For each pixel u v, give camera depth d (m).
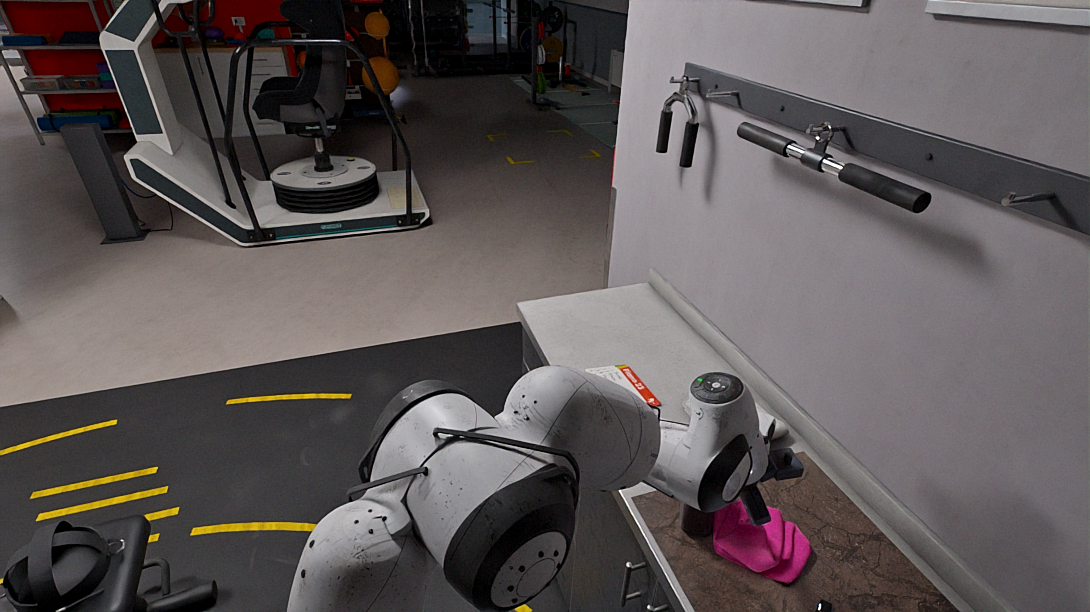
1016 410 0.790
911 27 0.849
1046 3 0.684
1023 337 0.767
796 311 1.168
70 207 4.431
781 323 1.217
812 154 0.983
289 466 2.242
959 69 0.793
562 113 7.476
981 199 0.790
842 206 1.017
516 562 0.389
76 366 2.763
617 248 1.966
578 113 7.493
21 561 1.355
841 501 1.047
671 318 1.574
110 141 5.947
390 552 0.420
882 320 0.973
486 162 5.640
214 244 3.934
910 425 0.953
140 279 3.497
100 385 2.647
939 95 0.824
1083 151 0.676
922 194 0.810
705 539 0.972
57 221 4.203
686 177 1.484
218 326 3.077
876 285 0.973
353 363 2.812
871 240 0.969
